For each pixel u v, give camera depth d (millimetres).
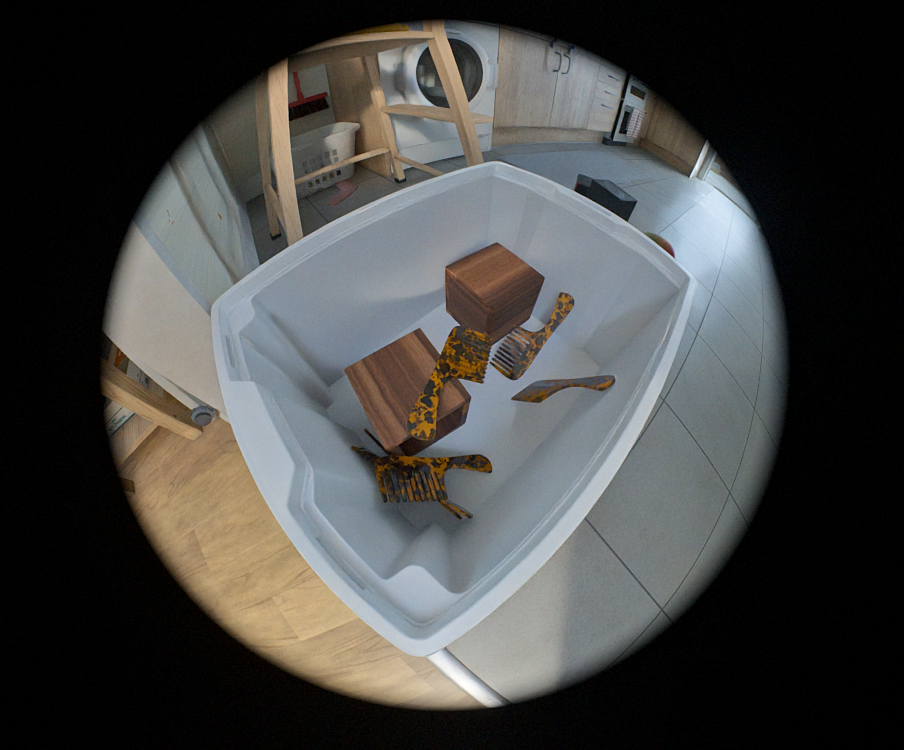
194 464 408
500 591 124
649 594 282
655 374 193
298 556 346
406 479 323
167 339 208
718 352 536
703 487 370
